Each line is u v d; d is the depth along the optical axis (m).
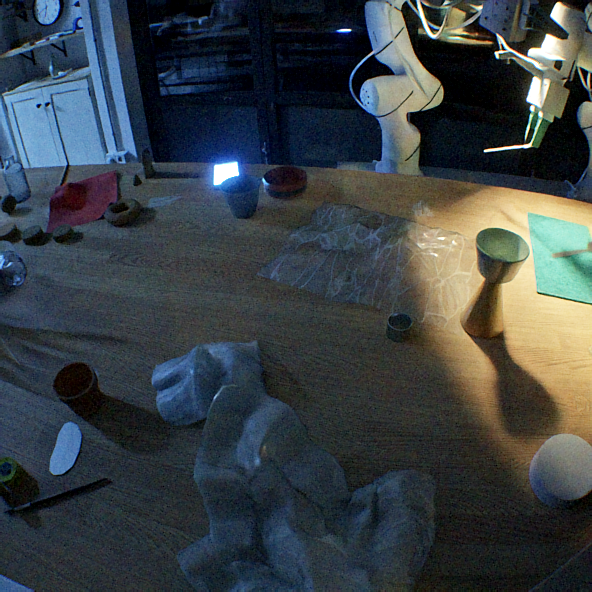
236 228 1.020
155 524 0.515
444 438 0.588
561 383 0.629
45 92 2.366
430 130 2.223
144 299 0.856
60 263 0.972
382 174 1.181
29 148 2.692
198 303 0.838
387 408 0.639
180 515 0.526
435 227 0.936
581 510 0.456
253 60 2.195
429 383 0.665
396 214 1.026
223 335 0.773
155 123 2.568
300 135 2.439
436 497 0.521
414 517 0.467
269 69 2.205
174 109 2.502
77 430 0.628
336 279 0.827
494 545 0.452
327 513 0.511
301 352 0.734
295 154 2.524
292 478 0.514
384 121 1.169
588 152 1.988
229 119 2.473
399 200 1.074
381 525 0.474
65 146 2.618
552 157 2.089
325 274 0.878
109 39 2.071
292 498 0.488
